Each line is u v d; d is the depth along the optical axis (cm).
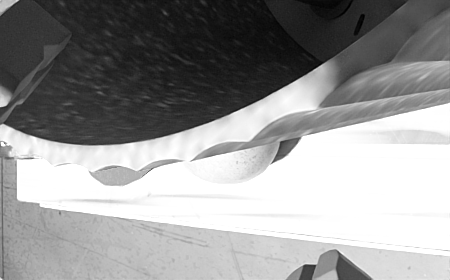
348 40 32.9
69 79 22.6
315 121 13.6
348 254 127.2
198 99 23.7
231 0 34.6
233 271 146.4
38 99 20.3
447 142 36.7
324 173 42.2
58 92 21.3
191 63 27.8
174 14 30.8
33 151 16.7
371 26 32.0
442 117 36.9
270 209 45.0
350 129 40.9
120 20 28.2
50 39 10.1
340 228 41.4
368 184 40.1
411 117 38.2
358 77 11.0
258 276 141.8
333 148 41.7
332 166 41.8
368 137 40.1
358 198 40.5
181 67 27.0
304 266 12.3
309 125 13.5
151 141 13.8
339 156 41.4
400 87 13.5
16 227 205.2
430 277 116.0
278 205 44.6
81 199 58.9
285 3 35.4
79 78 22.9
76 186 59.4
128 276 169.8
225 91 25.6
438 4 9.7
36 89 21.0
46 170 62.5
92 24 26.9
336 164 41.6
